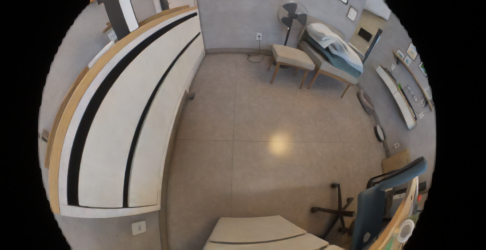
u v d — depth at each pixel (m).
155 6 0.255
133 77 0.162
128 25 0.098
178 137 0.922
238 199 0.736
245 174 0.810
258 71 1.300
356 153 0.859
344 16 0.455
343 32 0.717
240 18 0.984
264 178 0.798
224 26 1.100
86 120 0.076
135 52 0.164
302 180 0.782
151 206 0.222
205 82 1.202
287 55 0.854
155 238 0.442
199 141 0.910
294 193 0.744
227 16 0.953
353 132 0.973
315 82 1.291
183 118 1.000
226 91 1.136
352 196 0.669
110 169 0.117
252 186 0.775
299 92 1.170
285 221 0.487
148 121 0.242
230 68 1.317
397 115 0.518
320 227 0.597
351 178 0.750
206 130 0.951
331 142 0.916
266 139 0.923
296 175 0.801
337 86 1.329
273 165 0.837
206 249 0.233
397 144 0.541
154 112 0.265
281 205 0.711
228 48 1.442
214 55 1.487
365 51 1.477
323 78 1.368
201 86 1.174
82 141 0.067
